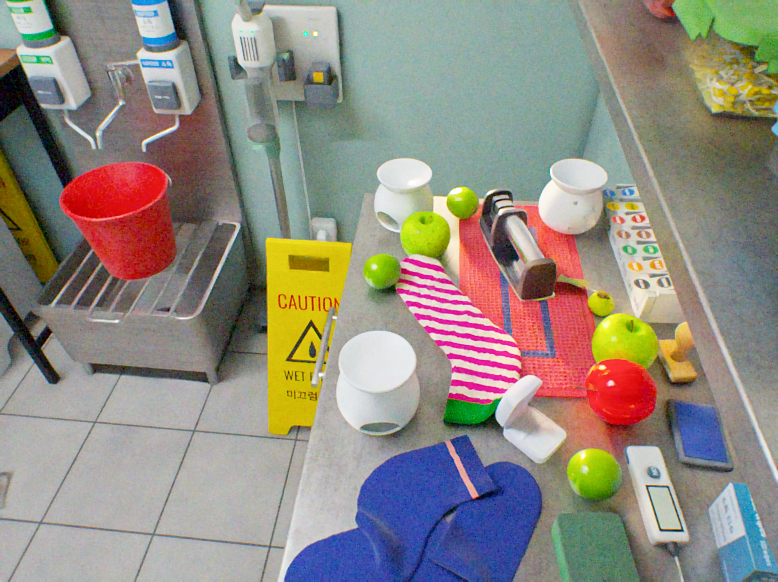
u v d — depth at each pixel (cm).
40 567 139.2
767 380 28.0
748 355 29.1
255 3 132.5
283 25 140.5
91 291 183.0
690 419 68.1
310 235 189.1
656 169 41.6
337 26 140.0
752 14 43.9
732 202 38.6
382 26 140.6
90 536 144.5
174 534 144.7
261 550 141.7
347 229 185.8
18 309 187.4
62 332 163.5
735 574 54.3
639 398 64.1
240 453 160.9
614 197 93.5
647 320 80.5
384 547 56.4
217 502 150.7
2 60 148.2
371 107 155.6
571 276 87.3
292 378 155.2
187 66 145.0
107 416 170.0
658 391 72.3
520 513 60.8
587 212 89.9
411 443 67.3
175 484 154.4
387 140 162.1
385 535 57.4
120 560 140.2
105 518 147.8
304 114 159.1
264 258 198.4
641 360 69.5
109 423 168.3
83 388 177.4
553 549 58.4
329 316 95.4
